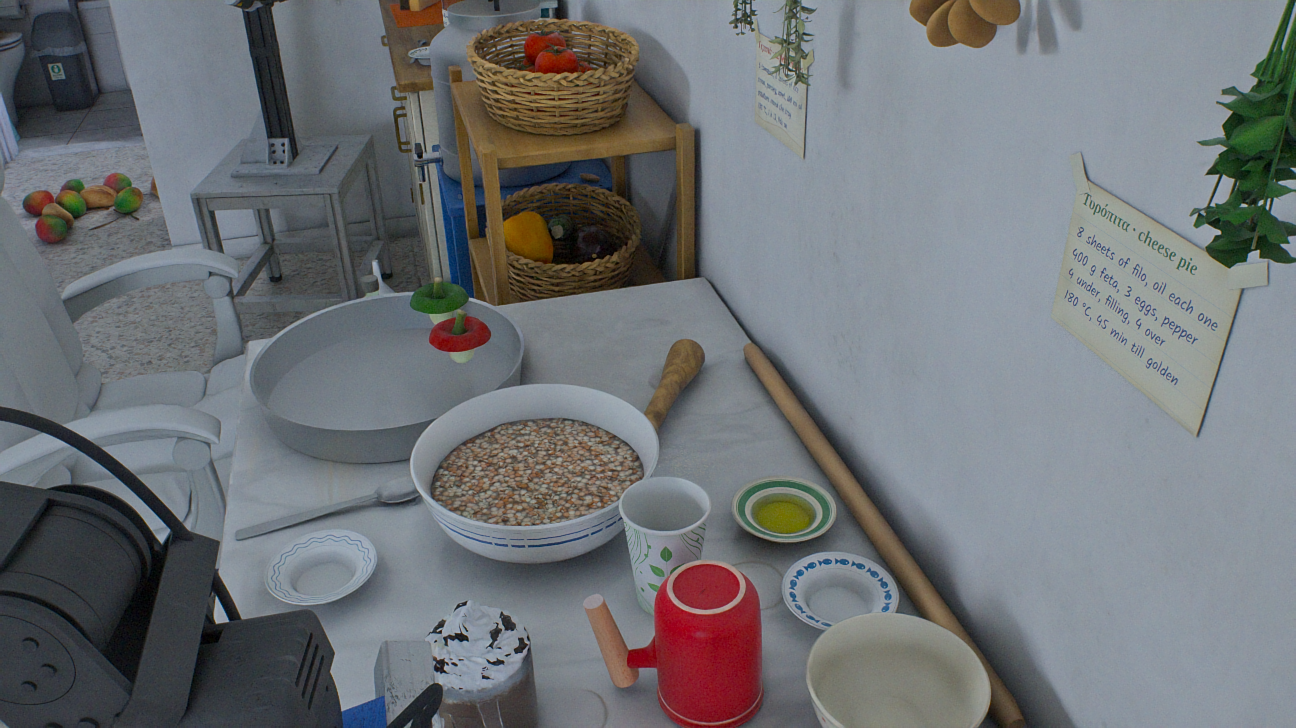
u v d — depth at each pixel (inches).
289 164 115.27
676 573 32.25
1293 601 21.63
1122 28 24.17
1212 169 19.66
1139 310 25.06
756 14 43.21
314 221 140.91
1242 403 22.31
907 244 36.40
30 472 56.14
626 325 55.74
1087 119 25.95
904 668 33.82
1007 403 31.64
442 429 42.07
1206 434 23.53
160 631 16.54
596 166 83.34
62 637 14.96
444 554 40.35
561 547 37.11
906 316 37.31
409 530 41.63
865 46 37.16
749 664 31.79
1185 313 23.53
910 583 37.21
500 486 40.32
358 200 141.07
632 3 68.37
